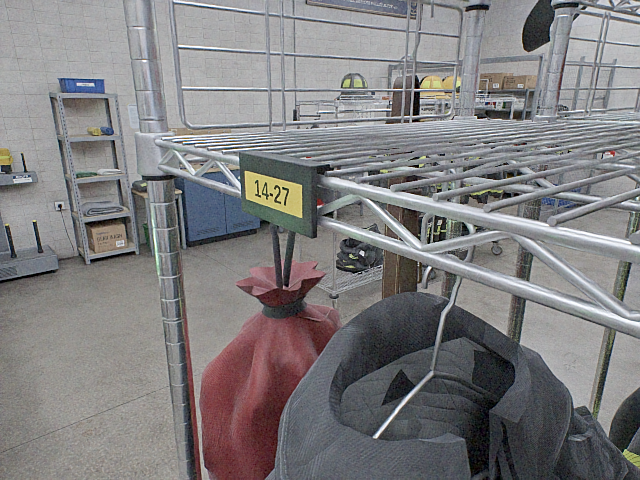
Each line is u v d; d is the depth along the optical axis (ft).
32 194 16.213
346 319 12.645
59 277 15.541
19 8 14.815
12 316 12.879
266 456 1.817
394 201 0.647
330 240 19.425
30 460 7.905
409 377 1.556
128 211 17.173
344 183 0.726
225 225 19.082
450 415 1.691
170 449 8.086
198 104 19.069
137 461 7.839
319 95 22.761
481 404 1.720
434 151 1.035
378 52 24.471
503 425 1.299
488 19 27.750
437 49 27.264
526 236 0.506
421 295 1.552
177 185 18.096
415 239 0.641
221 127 1.544
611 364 10.653
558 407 1.380
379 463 1.133
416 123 1.971
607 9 2.461
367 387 1.438
